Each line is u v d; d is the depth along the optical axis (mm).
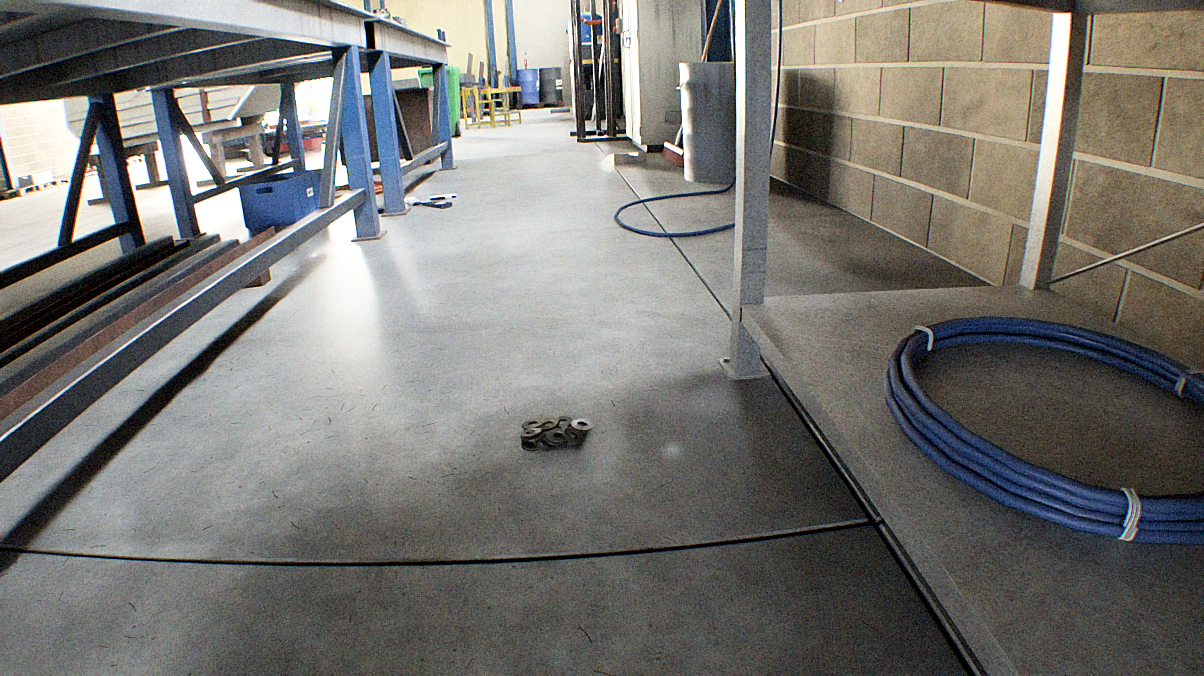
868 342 890
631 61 4530
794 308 1034
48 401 691
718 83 2853
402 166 2837
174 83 2319
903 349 784
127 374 871
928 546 489
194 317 1087
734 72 2691
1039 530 483
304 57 2333
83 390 763
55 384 740
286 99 3864
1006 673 370
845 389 762
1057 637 375
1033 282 1077
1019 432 633
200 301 1111
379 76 2499
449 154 4159
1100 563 432
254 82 3380
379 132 2599
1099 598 398
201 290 1124
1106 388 703
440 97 3995
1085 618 384
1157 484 511
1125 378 723
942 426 598
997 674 380
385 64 2485
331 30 1819
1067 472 554
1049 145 983
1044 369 769
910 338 812
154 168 5802
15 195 9507
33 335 1208
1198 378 627
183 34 1679
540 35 15106
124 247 2260
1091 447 588
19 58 1228
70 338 1176
